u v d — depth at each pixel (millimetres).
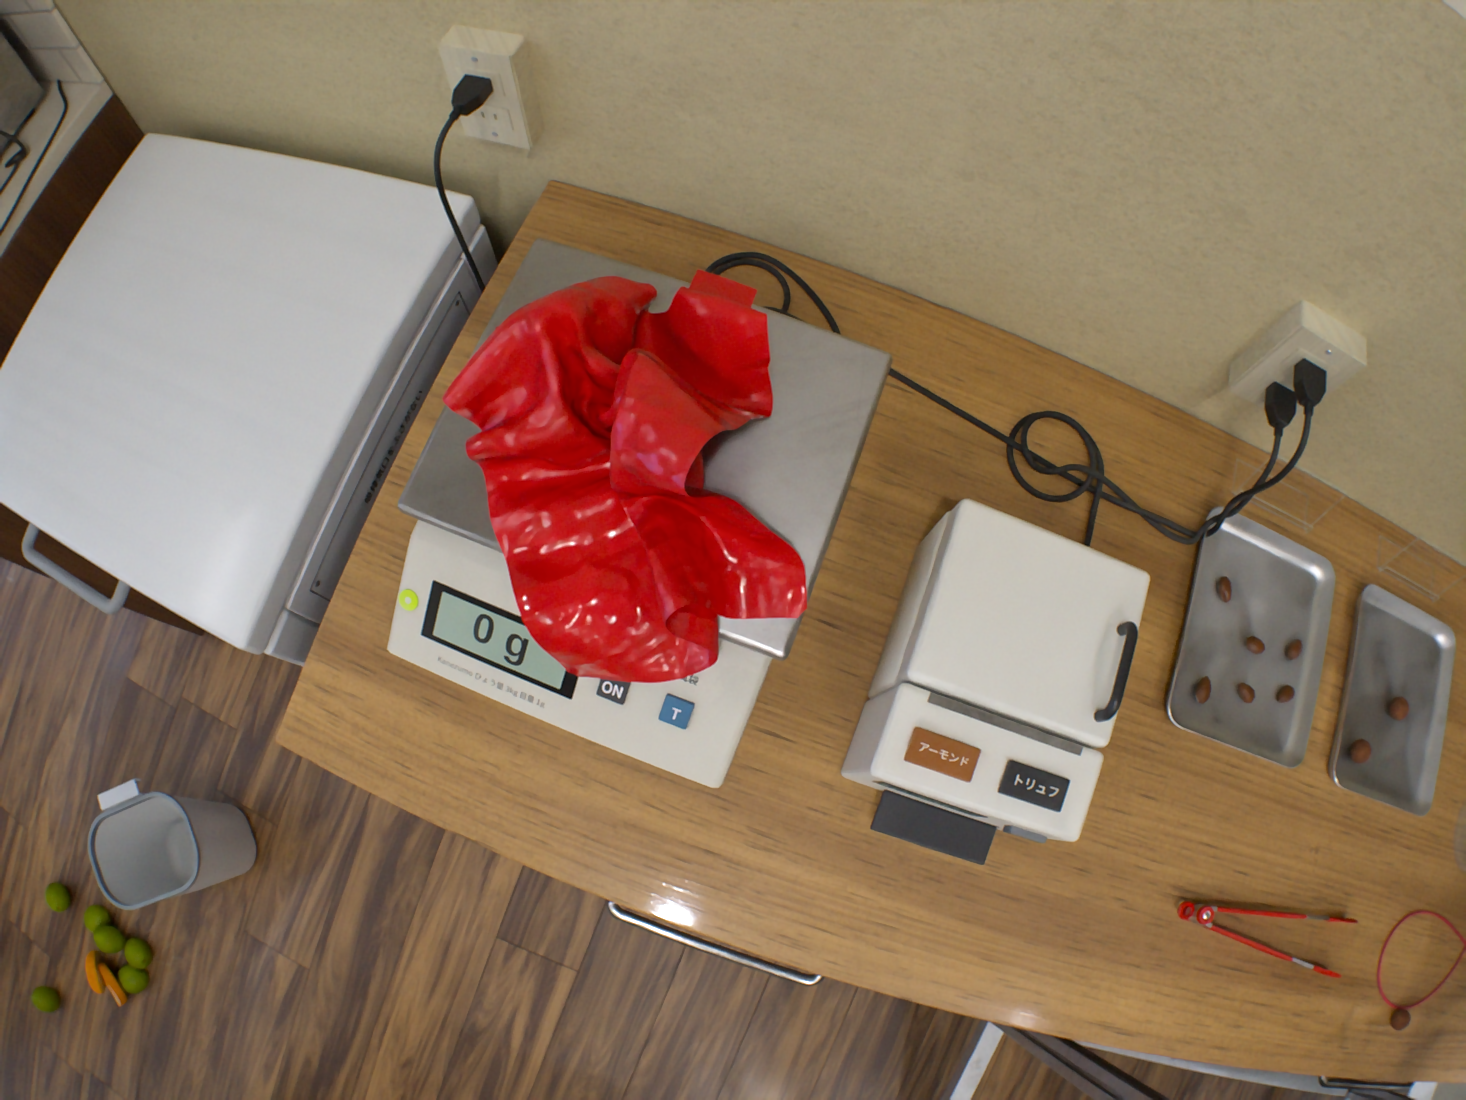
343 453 715
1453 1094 1250
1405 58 302
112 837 1190
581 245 747
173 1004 1288
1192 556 691
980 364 728
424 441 695
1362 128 365
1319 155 403
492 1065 1308
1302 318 521
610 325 547
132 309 725
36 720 1415
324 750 628
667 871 616
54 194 770
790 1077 1322
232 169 771
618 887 612
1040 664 535
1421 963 591
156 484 679
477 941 1368
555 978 1357
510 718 641
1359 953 597
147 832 1295
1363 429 616
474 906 1384
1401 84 319
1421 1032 570
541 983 1354
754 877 617
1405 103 329
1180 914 596
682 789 632
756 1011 1354
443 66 643
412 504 567
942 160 574
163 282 734
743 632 552
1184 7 362
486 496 570
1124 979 598
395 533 674
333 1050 1295
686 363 581
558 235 749
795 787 635
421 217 753
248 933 1343
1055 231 594
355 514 777
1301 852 624
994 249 645
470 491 570
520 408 543
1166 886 618
